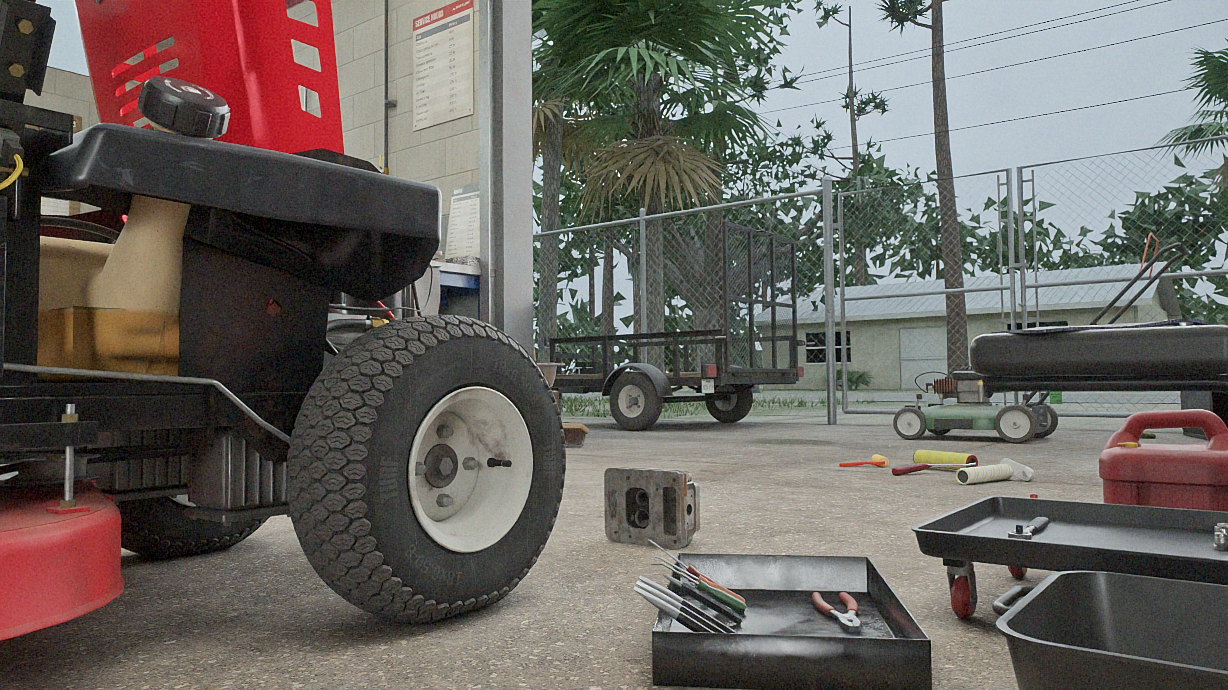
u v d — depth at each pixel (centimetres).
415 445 114.6
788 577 136.0
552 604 130.5
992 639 110.8
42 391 95.6
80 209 562.3
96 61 142.8
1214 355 101.5
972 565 118.8
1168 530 134.1
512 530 128.5
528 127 435.6
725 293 565.6
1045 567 108.9
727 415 687.0
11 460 107.0
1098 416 540.4
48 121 89.8
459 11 443.8
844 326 646.9
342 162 130.3
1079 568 106.4
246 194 100.4
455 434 130.1
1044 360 112.8
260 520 179.2
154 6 128.6
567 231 822.0
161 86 95.3
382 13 485.3
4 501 104.5
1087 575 100.1
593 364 650.0
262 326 119.2
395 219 116.1
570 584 143.3
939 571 150.2
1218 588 93.0
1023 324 565.8
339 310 143.1
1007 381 117.9
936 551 117.2
